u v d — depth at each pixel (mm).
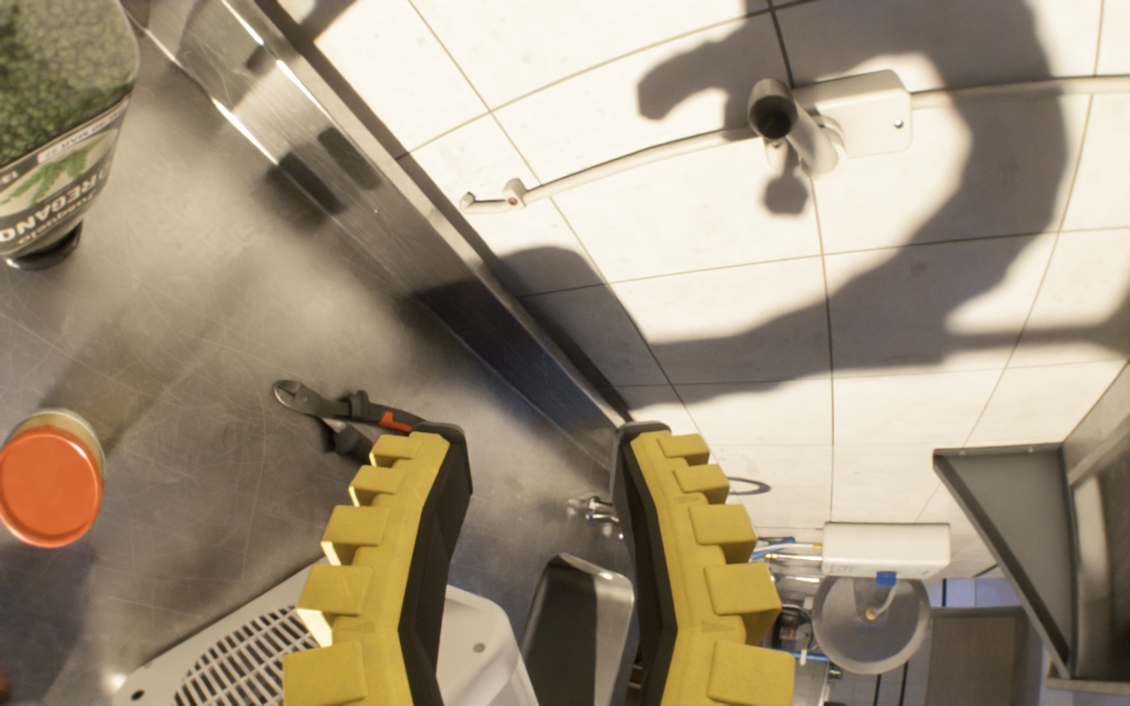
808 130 173
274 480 334
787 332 422
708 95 252
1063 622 309
